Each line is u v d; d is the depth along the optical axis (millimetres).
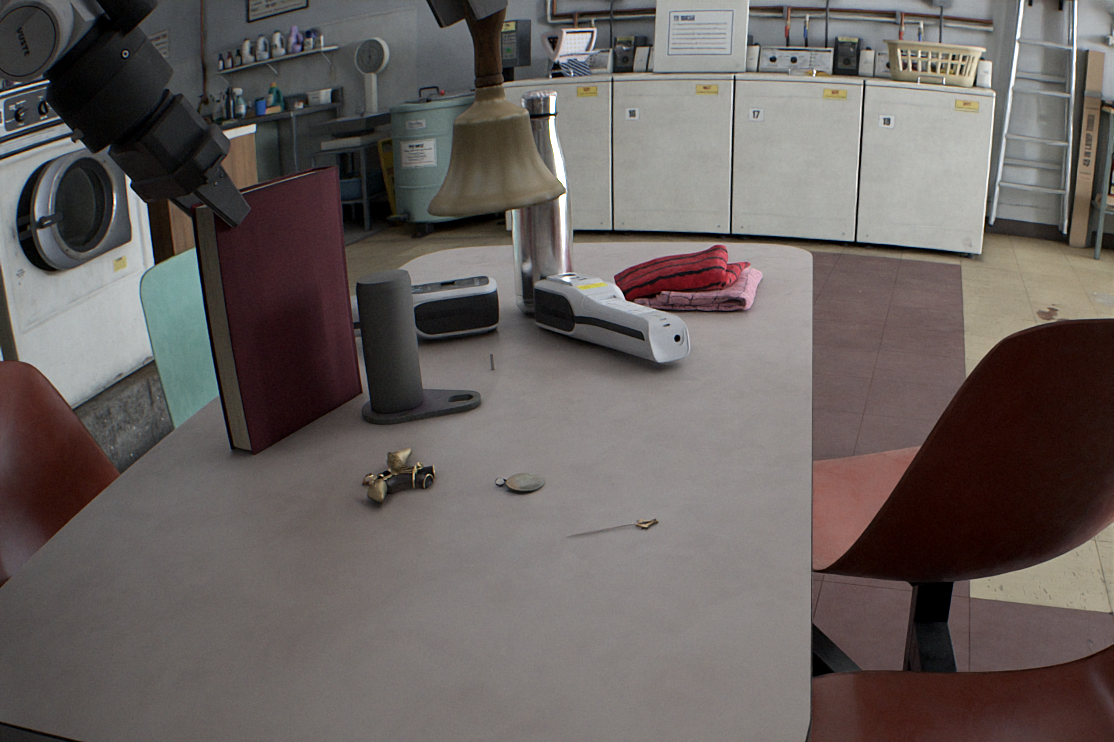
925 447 907
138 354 2345
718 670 475
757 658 485
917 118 4240
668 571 553
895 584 1915
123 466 2235
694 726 437
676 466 675
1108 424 946
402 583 528
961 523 980
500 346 906
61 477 836
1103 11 4476
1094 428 939
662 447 703
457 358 875
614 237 4763
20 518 780
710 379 831
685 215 4675
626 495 634
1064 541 1069
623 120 4432
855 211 4549
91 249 1977
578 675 465
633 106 4386
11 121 1535
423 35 5026
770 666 480
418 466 640
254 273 625
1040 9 4540
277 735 405
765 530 600
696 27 4601
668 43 4663
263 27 5015
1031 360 841
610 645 488
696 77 4267
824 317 3519
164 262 1096
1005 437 907
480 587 529
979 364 841
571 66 4559
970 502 961
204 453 682
